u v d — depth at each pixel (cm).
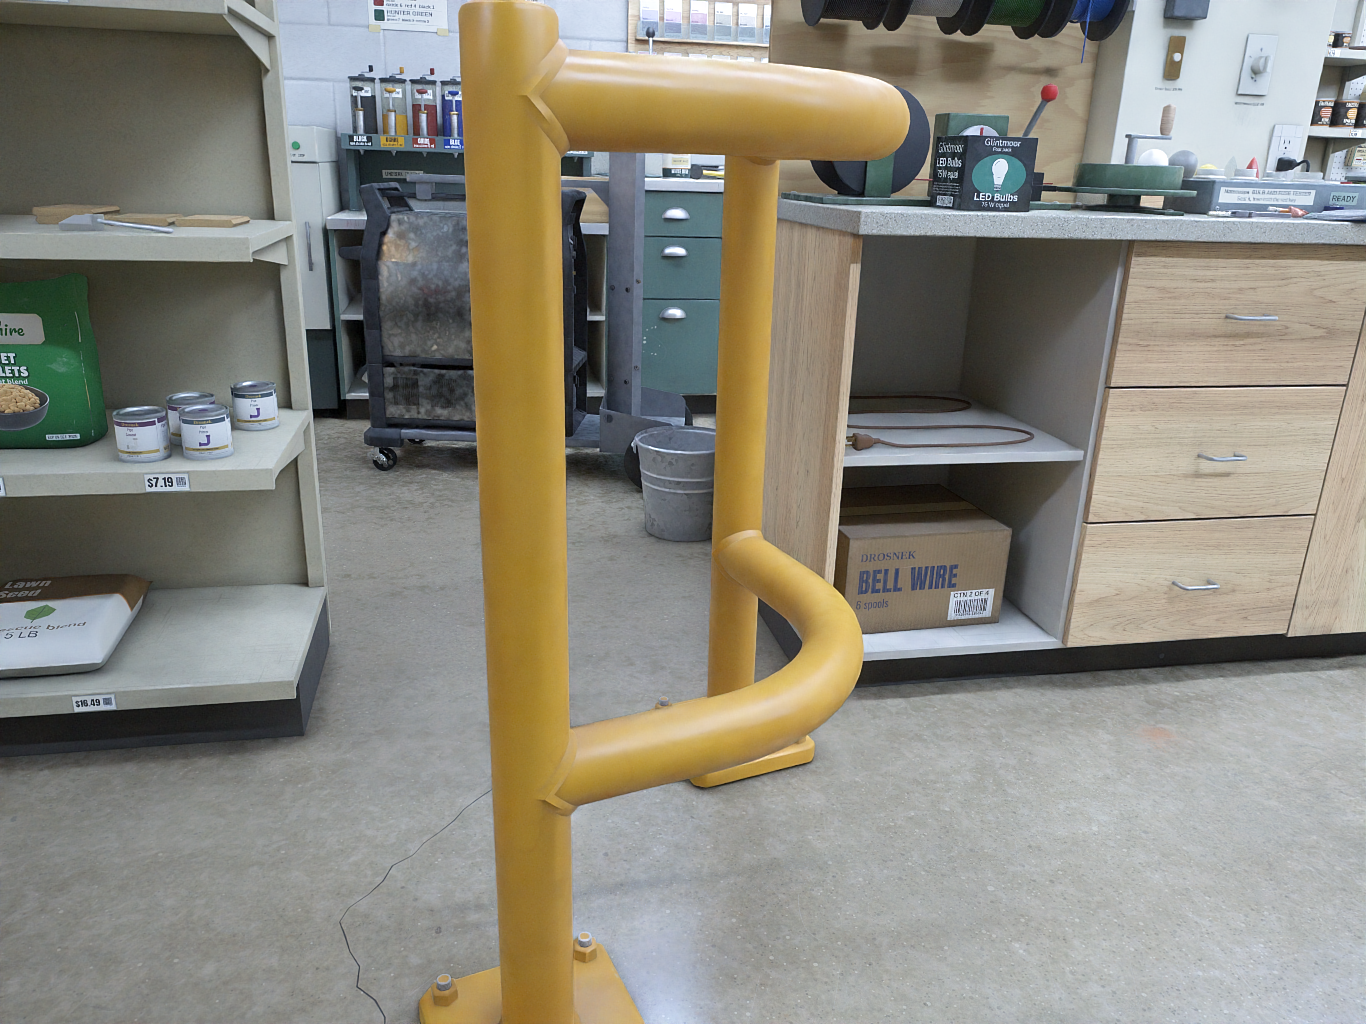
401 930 133.8
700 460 264.8
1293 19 211.3
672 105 86.1
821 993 125.9
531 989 108.7
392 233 306.2
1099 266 181.1
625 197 301.4
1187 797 168.4
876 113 98.9
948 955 132.7
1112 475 186.9
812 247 184.5
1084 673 209.2
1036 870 149.5
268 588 202.1
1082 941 135.9
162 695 163.8
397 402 321.0
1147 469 187.9
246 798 159.9
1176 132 214.3
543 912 105.8
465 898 140.0
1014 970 130.6
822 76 93.9
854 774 171.7
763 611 228.5
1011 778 172.0
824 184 214.5
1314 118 456.1
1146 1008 125.3
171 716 171.7
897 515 204.6
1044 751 180.4
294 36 397.3
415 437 322.9
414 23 403.8
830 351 177.1
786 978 128.0
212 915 135.3
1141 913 141.4
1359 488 198.8
